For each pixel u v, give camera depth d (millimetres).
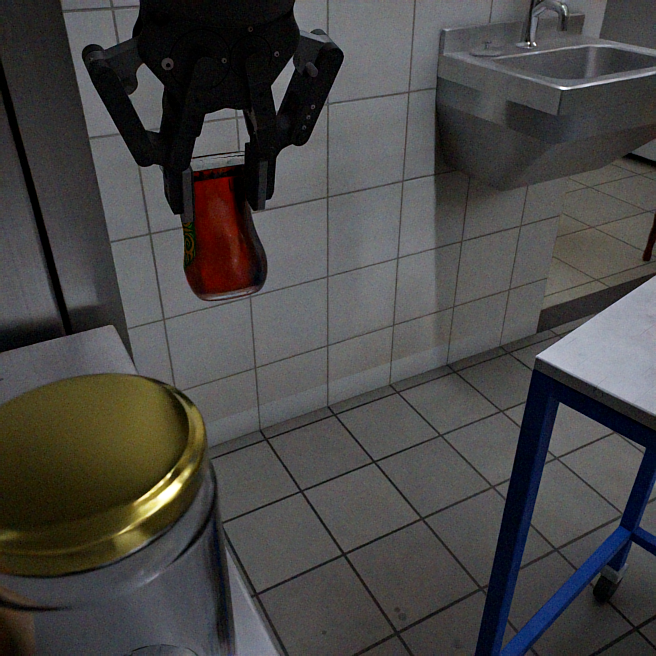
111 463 166
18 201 431
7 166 418
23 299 464
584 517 1483
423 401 1820
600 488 1555
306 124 385
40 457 168
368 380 1832
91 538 149
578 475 1589
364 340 1748
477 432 1715
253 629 285
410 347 1847
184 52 328
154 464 166
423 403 1813
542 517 1483
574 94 1183
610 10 3301
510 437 1699
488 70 1313
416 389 1864
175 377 1515
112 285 492
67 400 187
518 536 771
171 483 162
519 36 1492
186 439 173
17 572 150
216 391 1592
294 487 1558
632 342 670
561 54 1462
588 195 3046
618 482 1571
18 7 383
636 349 660
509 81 1271
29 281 459
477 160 1461
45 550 147
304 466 1615
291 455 1647
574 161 1402
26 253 449
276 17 312
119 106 333
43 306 473
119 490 159
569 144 1258
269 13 306
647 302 735
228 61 340
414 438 1697
